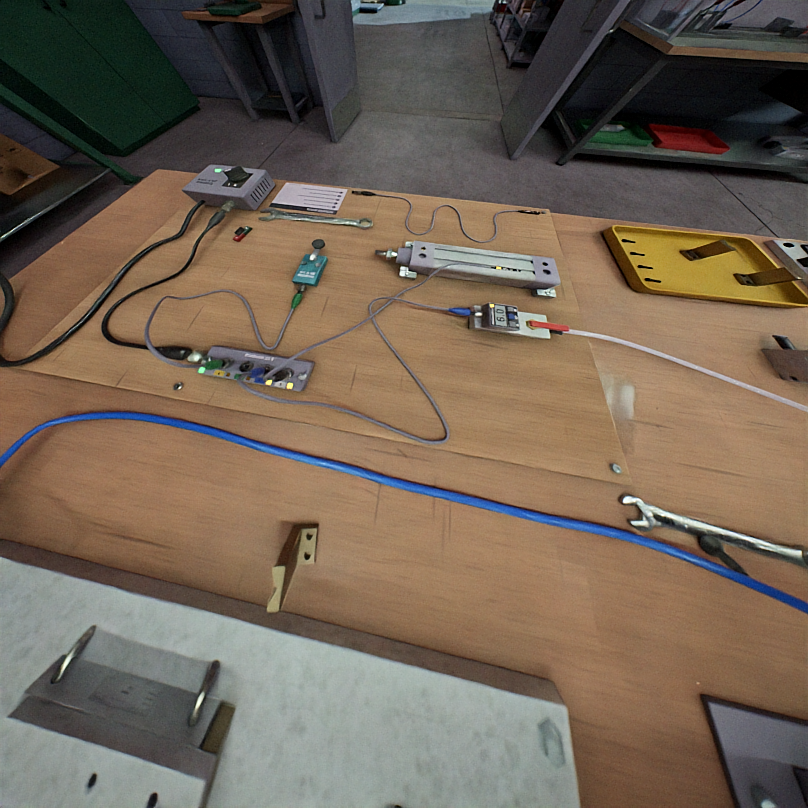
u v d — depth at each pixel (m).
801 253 0.374
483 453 0.222
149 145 1.943
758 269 0.360
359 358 0.271
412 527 0.201
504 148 2.001
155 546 0.192
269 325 0.292
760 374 0.277
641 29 1.317
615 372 0.276
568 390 0.255
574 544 0.196
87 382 0.261
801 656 0.167
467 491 0.214
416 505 0.208
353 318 0.299
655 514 0.205
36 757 0.124
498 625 0.173
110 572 0.182
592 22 1.175
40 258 0.358
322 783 0.134
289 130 2.128
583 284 0.346
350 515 0.204
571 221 0.423
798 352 0.267
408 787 0.133
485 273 0.299
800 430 0.245
